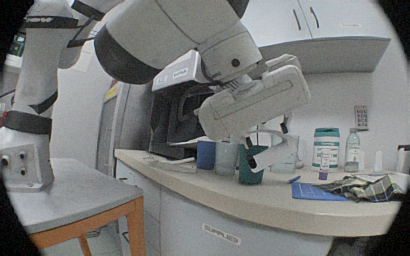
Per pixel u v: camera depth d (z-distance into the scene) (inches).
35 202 3.63
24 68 4.30
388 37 6.79
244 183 12.67
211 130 10.11
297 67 7.83
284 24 19.23
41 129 6.26
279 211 6.95
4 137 2.95
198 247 10.46
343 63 18.49
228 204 9.12
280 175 16.52
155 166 16.19
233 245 8.62
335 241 14.98
